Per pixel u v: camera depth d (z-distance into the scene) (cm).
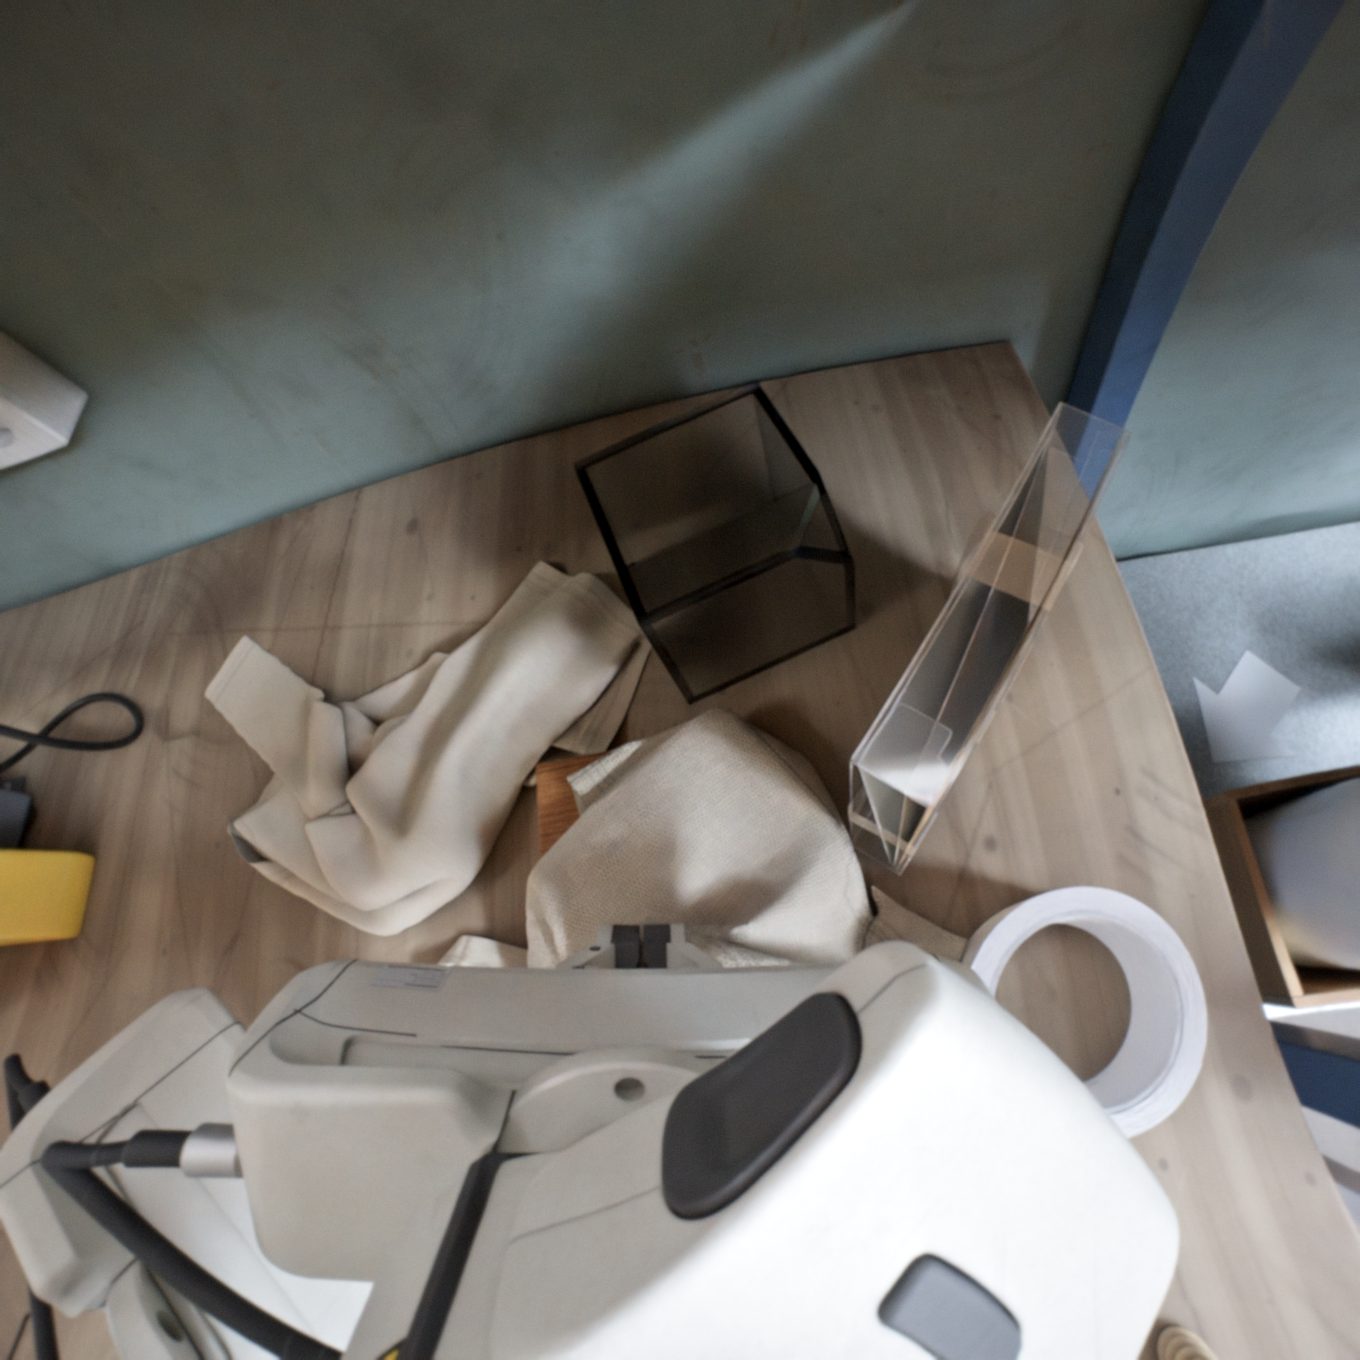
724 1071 8.8
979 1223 7.0
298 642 46.4
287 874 38.3
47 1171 13.0
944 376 43.3
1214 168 28.6
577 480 46.1
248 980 37.4
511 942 35.2
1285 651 63.8
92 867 43.2
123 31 23.9
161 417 41.3
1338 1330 22.4
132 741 44.0
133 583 54.1
